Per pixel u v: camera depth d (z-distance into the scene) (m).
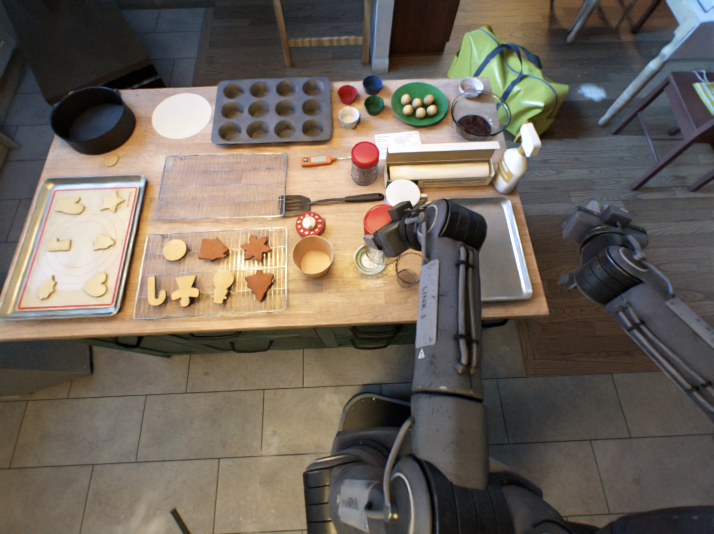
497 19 2.685
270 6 2.752
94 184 1.071
